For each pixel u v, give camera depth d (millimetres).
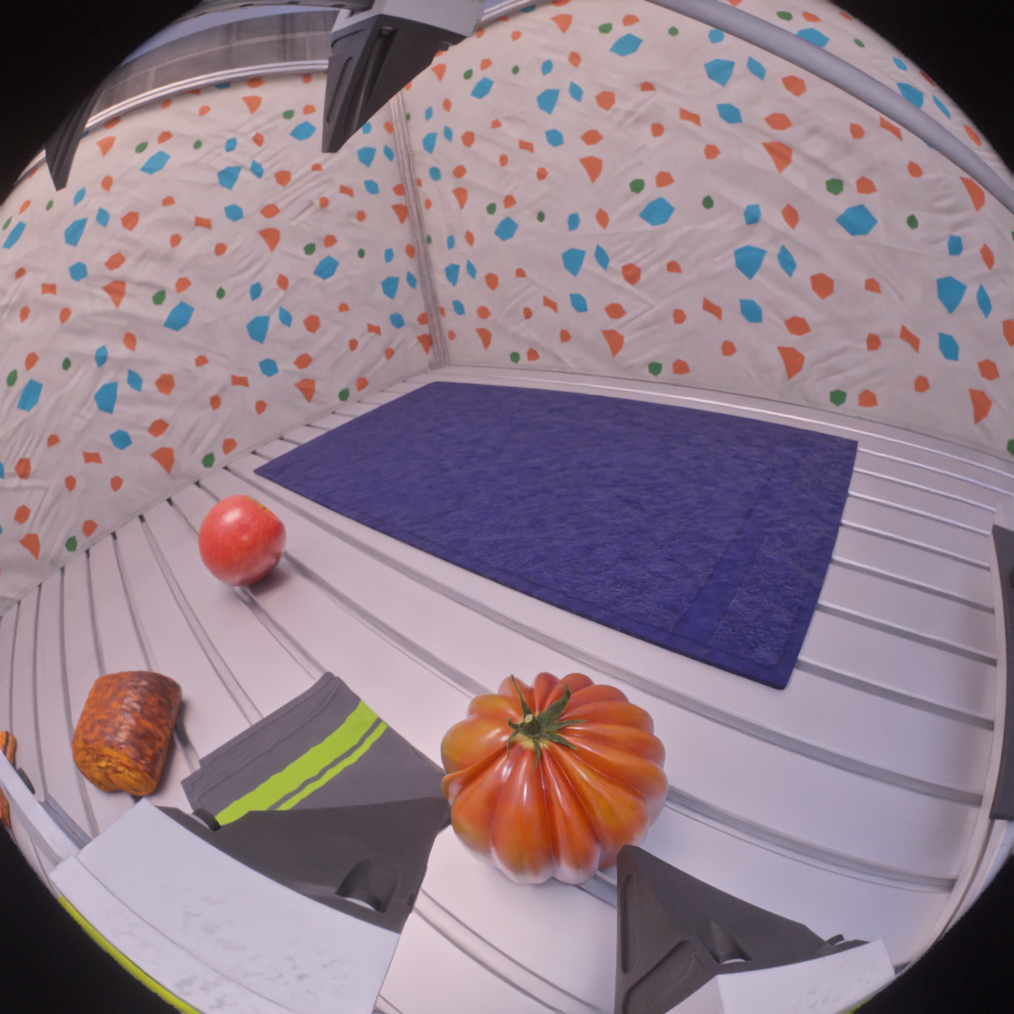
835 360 478
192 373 580
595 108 488
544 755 148
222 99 430
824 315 461
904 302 382
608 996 109
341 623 320
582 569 329
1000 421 344
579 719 155
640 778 147
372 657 289
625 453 471
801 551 304
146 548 467
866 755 171
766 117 366
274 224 600
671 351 626
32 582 426
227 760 219
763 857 147
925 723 170
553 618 299
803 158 371
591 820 138
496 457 504
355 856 65
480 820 141
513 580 330
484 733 159
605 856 145
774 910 124
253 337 639
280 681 277
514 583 327
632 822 137
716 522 350
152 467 565
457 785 156
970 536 275
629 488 412
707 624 266
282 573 384
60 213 314
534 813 137
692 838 165
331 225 673
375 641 301
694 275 547
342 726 237
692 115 421
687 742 208
